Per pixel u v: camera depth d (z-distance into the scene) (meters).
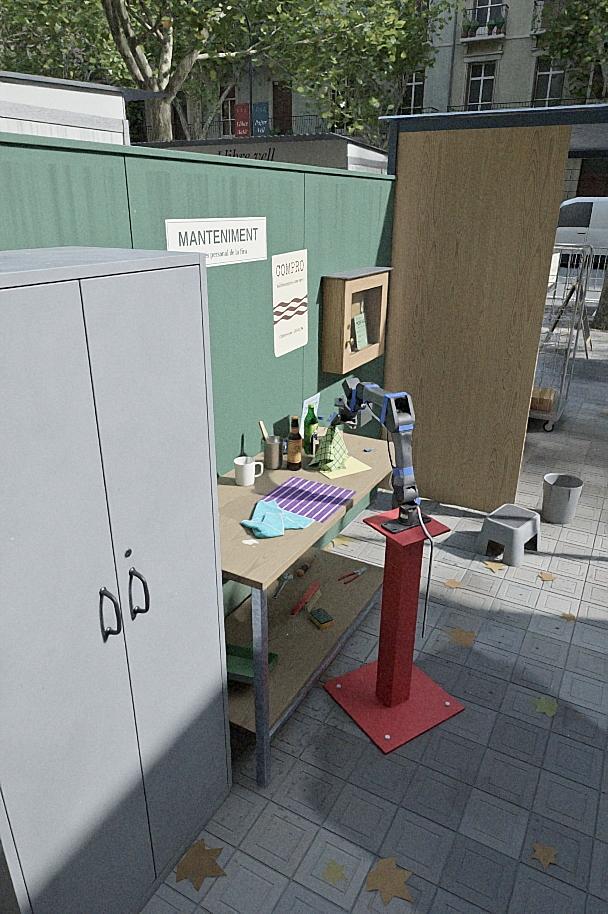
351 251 3.179
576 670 2.737
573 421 5.908
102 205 1.733
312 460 2.598
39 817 1.337
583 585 3.359
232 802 2.121
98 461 1.291
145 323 1.334
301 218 2.685
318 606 2.794
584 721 2.465
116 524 1.375
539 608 3.158
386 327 3.812
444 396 3.971
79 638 1.341
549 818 2.072
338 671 2.723
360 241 3.251
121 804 1.591
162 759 1.719
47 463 1.176
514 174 3.355
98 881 1.567
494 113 3.274
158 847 1.789
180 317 1.430
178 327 1.431
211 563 1.748
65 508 1.236
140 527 1.449
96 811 1.506
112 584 1.401
